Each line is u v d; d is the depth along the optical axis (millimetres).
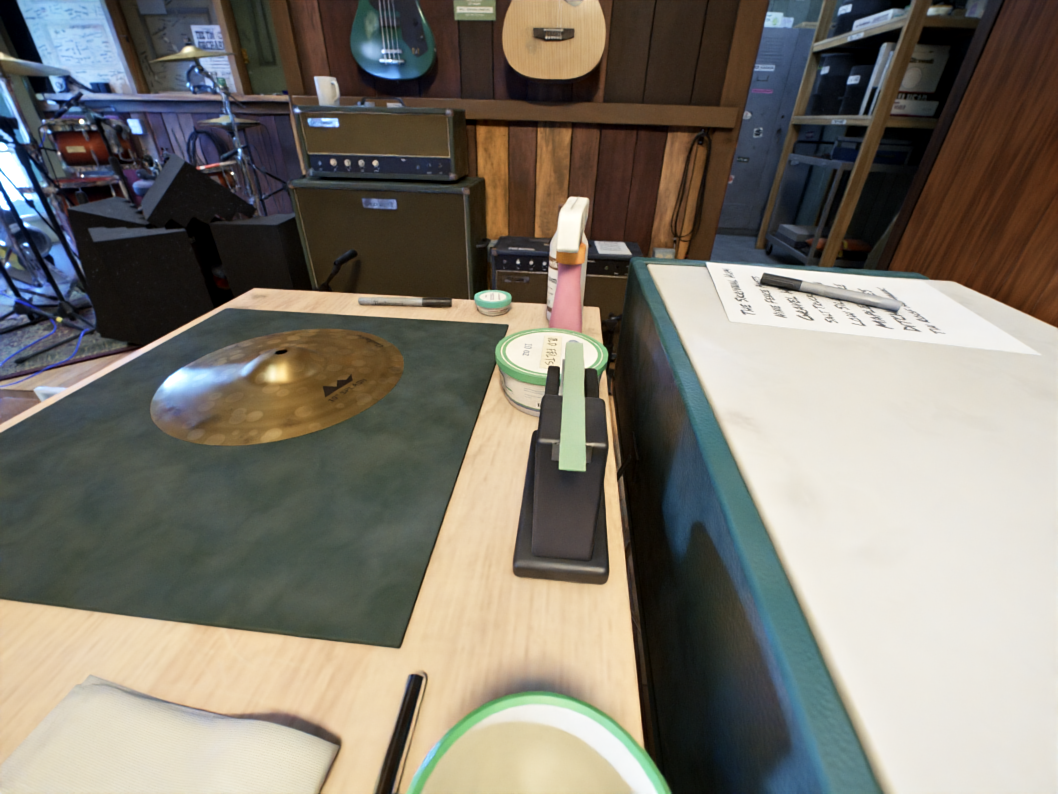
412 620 264
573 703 142
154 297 1836
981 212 1672
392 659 244
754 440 282
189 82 3483
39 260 2228
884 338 424
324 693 229
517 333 490
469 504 344
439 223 1797
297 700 225
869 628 177
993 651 170
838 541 214
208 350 542
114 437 395
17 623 253
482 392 476
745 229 4800
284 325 611
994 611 184
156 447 385
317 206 1804
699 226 2107
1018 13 1551
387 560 294
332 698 227
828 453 272
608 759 144
